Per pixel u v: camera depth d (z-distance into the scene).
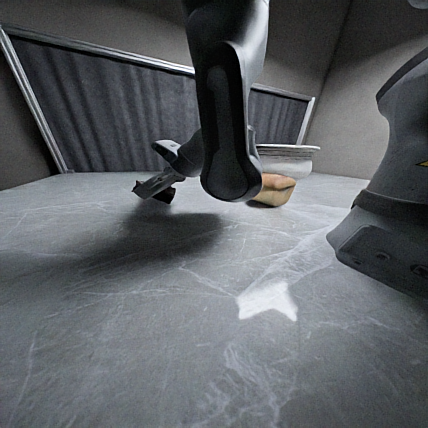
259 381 0.109
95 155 0.936
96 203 0.441
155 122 0.969
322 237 0.302
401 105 0.200
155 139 1.012
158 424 0.091
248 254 0.244
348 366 0.119
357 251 0.233
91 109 0.828
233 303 0.165
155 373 0.112
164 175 0.302
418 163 0.175
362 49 1.079
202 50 0.175
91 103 0.818
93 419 0.092
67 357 0.118
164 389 0.104
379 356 0.125
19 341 0.127
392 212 0.198
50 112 0.780
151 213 0.386
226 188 0.214
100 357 0.119
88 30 0.734
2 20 0.640
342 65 1.197
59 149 0.859
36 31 0.629
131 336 0.133
